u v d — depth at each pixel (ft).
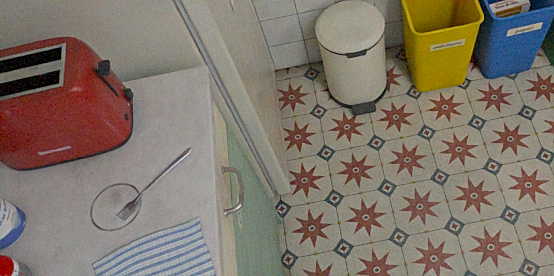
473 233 6.115
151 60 4.091
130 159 3.545
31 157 3.431
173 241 3.222
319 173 6.698
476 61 7.282
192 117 3.659
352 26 6.130
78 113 3.189
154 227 3.284
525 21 6.136
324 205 6.479
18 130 3.188
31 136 3.256
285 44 7.154
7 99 3.083
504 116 6.819
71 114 3.175
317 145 6.899
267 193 6.347
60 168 3.568
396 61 7.424
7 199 3.493
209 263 3.128
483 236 6.086
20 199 3.483
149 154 3.548
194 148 3.534
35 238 3.333
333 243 6.232
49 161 3.505
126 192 3.425
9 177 3.576
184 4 3.681
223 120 4.338
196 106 3.701
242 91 4.610
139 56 4.033
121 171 3.506
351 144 6.853
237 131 5.117
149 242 3.233
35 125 3.181
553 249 5.931
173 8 3.691
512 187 6.338
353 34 6.094
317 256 6.176
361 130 6.940
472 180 6.435
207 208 3.309
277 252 5.652
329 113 7.120
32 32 3.662
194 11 3.745
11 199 3.490
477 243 6.054
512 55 6.703
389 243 6.161
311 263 6.143
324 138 6.939
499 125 6.763
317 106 7.195
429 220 6.246
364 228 6.282
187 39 3.965
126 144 3.607
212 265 3.120
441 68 6.685
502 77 7.111
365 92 6.814
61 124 3.221
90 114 3.239
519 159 6.505
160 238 3.239
